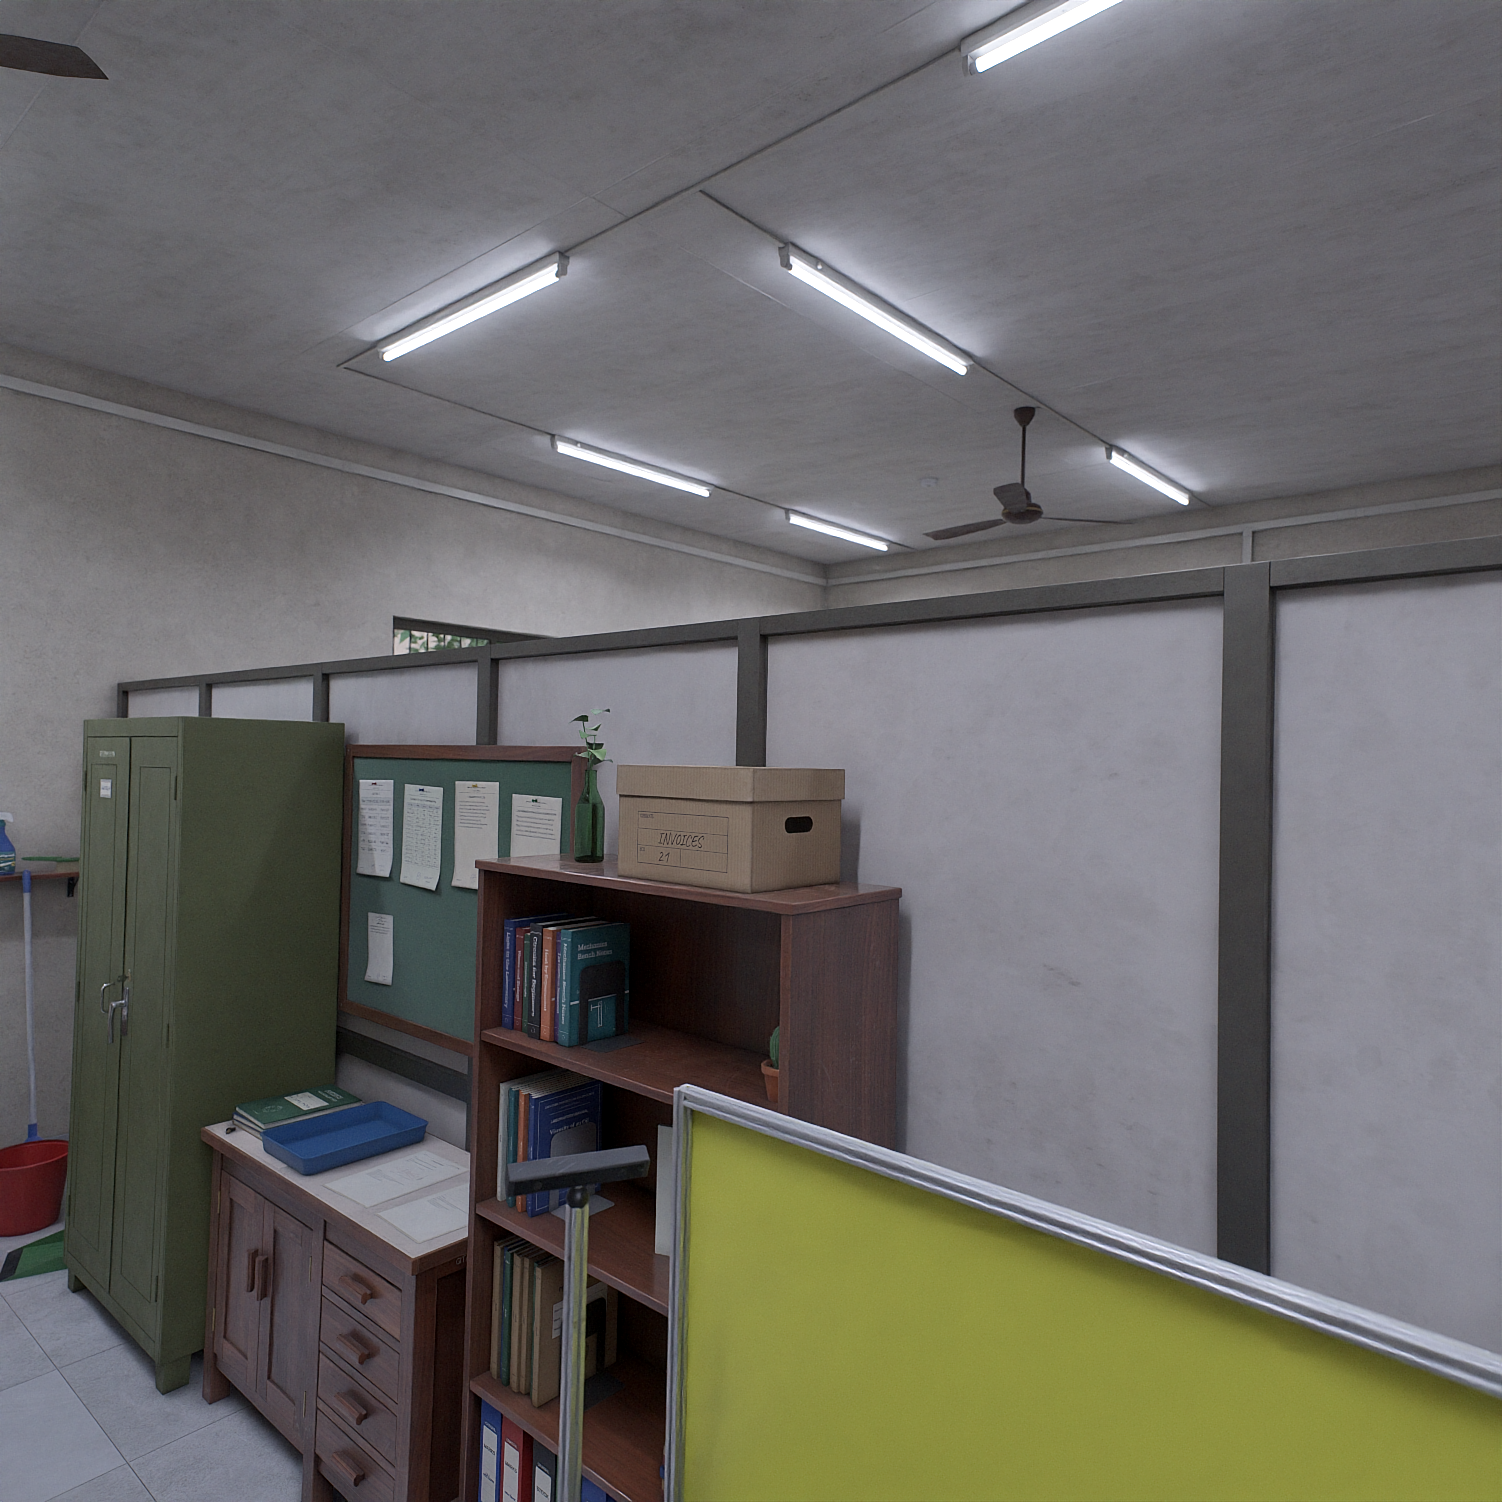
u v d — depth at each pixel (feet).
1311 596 4.860
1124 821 5.424
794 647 6.957
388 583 19.051
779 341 13.854
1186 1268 3.097
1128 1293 3.275
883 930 6.080
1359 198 10.311
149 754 10.324
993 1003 5.911
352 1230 7.791
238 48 8.466
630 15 7.945
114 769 10.991
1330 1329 2.845
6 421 14.730
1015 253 11.411
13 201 10.945
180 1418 9.417
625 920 7.834
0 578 14.678
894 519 23.709
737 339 13.817
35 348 14.881
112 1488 8.561
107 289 12.901
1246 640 4.965
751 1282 4.337
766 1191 4.291
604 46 8.286
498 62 8.509
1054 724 5.695
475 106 9.076
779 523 24.319
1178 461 18.943
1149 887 5.331
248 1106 9.788
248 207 10.859
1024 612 5.816
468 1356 7.307
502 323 13.494
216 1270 9.612
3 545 14.703
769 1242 4.274
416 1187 8.417
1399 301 12.514
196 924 9.840
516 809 8.816
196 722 9.819
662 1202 6.621
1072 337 13.586
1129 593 5.348
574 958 6.948
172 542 16.315
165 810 10.009
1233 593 5.009
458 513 20.151
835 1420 4.032
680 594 24.772
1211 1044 5.117
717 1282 4.468
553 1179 3.934
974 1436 3.629
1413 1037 4.563
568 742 8.579
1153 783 5.327
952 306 12.724
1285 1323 2.977
